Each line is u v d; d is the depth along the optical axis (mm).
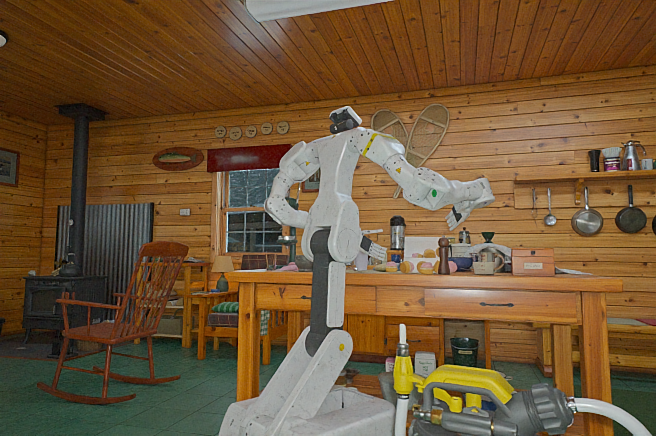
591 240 4197
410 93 4770
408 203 4705
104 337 3093
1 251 5571
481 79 4459
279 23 3411
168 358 4356
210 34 3592
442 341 3983
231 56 3978
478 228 4487
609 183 4173
